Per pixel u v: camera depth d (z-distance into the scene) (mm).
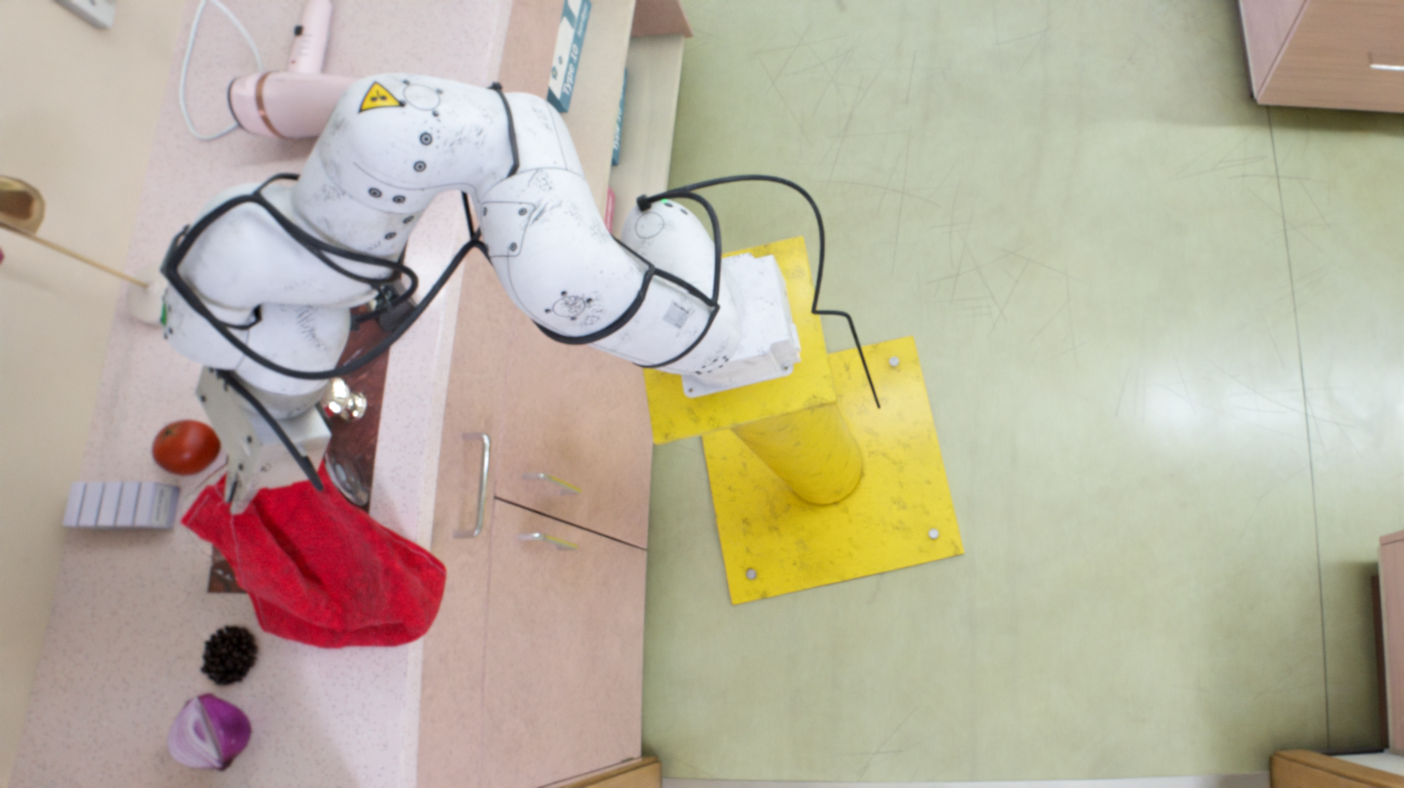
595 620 1388
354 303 590
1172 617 1699
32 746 830
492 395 1067
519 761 1108
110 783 823
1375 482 1751
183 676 845
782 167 1892
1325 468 1757
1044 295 1830
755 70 1944
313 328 605
